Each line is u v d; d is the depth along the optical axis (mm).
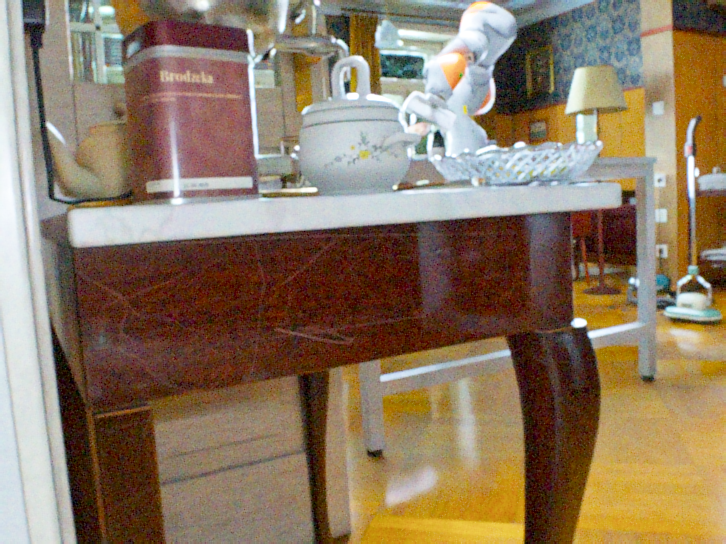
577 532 1394
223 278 467
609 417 2107
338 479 1419
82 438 996
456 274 565
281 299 489
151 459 441
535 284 609
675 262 4484
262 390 1329
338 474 1418
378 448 1904
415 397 2470
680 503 1486
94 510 1009
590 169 2259
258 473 1330
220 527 1297
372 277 525
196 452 1278
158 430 1233
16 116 337
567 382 612
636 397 2292
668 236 4514
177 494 1252
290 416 1370
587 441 631
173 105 445
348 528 1438
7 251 295
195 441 1269
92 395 429
